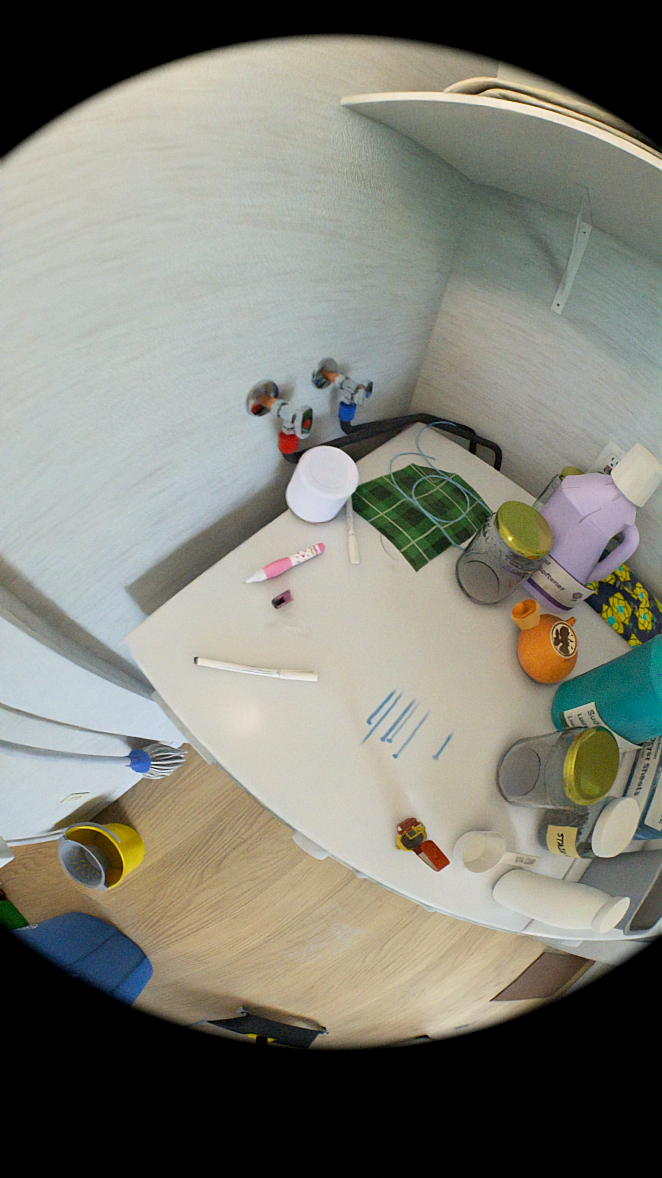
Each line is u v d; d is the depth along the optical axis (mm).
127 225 124
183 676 326
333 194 218
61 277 117
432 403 734
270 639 369
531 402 563
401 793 279
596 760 188
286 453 416
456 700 349
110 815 746
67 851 450
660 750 241
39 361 151
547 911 102
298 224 231
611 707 242
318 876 763
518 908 136
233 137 100
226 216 177
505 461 692
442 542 473
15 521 206
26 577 243
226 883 685
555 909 97
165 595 485
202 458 383
